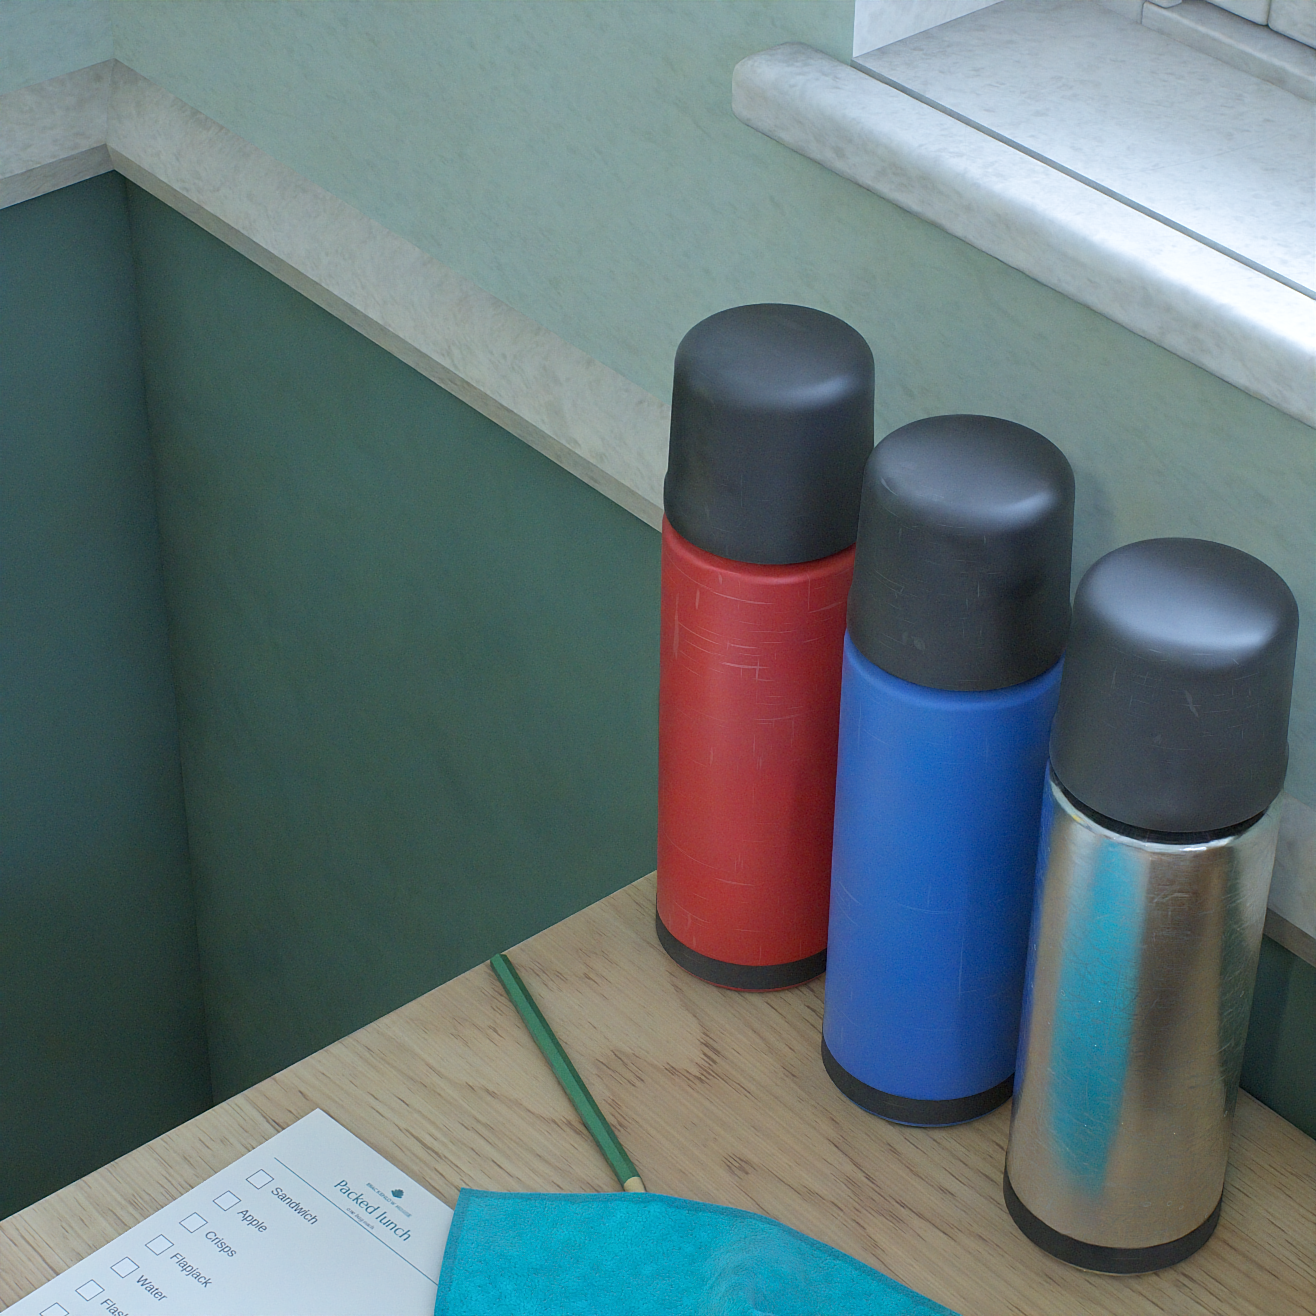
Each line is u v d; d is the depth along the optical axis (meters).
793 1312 1.121
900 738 1.098
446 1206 1.157
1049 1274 1.141
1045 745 1.111
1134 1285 1.137
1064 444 1.162
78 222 1.627
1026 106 1.142
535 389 1.385
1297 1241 1.155
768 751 1.185
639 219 1.309
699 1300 1.124
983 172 1.102
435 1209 1.156
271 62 1.483
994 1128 1.199
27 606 1.722
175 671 1.810
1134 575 1.019
